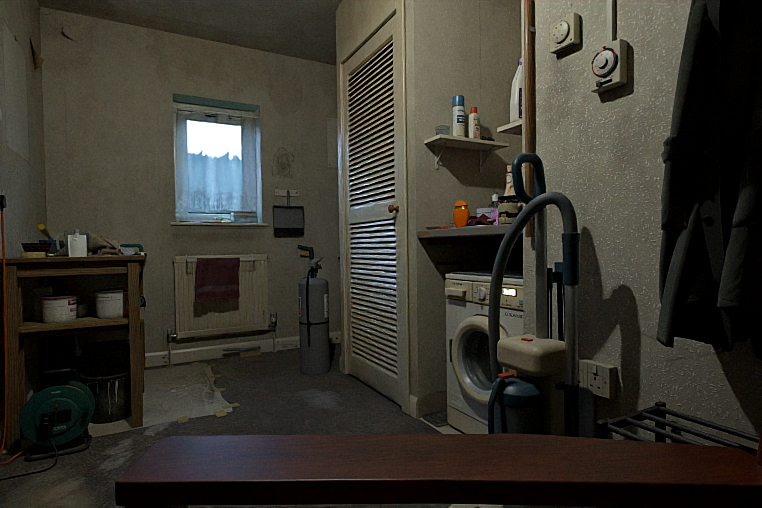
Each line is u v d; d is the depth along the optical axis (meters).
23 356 1.878
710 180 0.743
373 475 0.327
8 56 2.073
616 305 1.164
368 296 2.515
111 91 2.905
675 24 1.018
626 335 1.142
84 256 1.973
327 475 0.328
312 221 3.588
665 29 1.038
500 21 2.262
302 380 2.664
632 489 0.312
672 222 0.803
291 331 3.517
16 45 2.206
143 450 1.767
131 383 1.988
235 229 3.298
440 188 2.095
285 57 3.461
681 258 0.775
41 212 2.620
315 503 0.322
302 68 3.528
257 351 3.327
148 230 3.021
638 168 1.103
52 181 2.761
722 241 0.738
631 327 1.129
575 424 1.113
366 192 2.508
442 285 2.110
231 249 3.286
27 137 2.361
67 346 2.657
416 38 2.018
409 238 2.088
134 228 2.980
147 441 1.849
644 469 0.330
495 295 1.284
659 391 1.071
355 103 2.605
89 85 2.846
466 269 2.179
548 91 1.344
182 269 3.079
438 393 2.108
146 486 0.323
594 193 1.214
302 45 3.293
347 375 2.754
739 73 0.735
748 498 0.307
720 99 0.730
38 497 1.440
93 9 2.759
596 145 1.205
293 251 3.515
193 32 3.071
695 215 0.765
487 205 2.238
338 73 2.744
